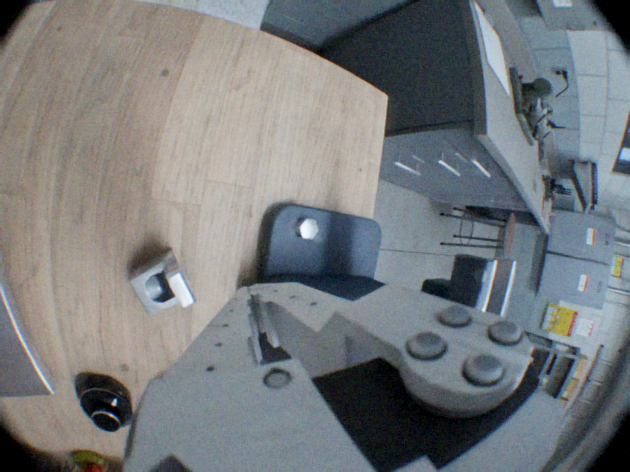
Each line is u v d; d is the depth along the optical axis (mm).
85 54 103
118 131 136
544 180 1185
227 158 186
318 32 957
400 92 697
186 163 170
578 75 509
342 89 235
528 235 2757
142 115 144
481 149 616
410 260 1855
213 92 170
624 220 1391
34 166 99
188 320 185
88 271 136
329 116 231
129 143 143
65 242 123
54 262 118
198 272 186
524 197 872
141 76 136
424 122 624
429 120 610
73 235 127
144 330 164
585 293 1809
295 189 223
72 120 112
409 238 1807
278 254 206
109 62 118
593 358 1498
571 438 1187
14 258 94
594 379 1335
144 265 155
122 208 148
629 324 1095
